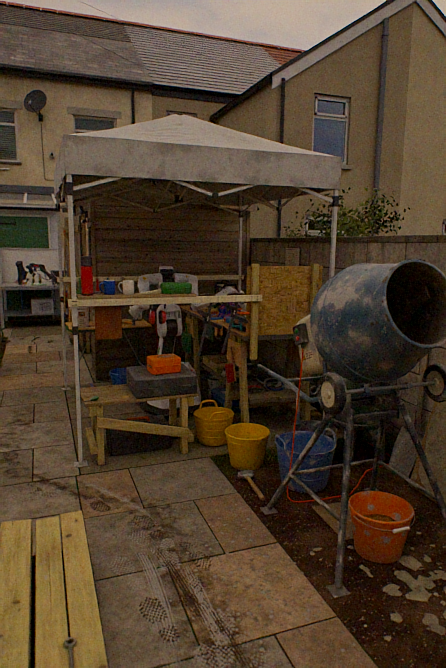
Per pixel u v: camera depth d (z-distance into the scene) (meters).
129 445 3.732
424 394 3.430
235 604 2.199
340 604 2.206
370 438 4.026
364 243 3.976
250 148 3.740
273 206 4.797
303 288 3.981
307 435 3.451
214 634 2.025
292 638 2.012
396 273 2.586
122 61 12.623
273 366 5.660
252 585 2.322
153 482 3.308
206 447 3.885
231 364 4.153
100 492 3.168
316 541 2.674
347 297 2.332
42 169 11.614
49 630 1.674
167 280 4.617
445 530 2.791
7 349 7.315
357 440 3.931
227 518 2.885
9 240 9.717
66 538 2.194
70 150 3.175
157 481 3.322
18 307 9.974
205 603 2.199
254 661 1.896
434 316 2.479
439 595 2.266
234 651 1.945
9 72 10.942
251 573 2.407
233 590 2.287
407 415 2.581
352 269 2.482
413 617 2.136
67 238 7.336
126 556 2.523
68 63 11.658
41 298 9.435
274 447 3.884
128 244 5.562
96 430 3.528
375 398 2.793
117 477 3.373
